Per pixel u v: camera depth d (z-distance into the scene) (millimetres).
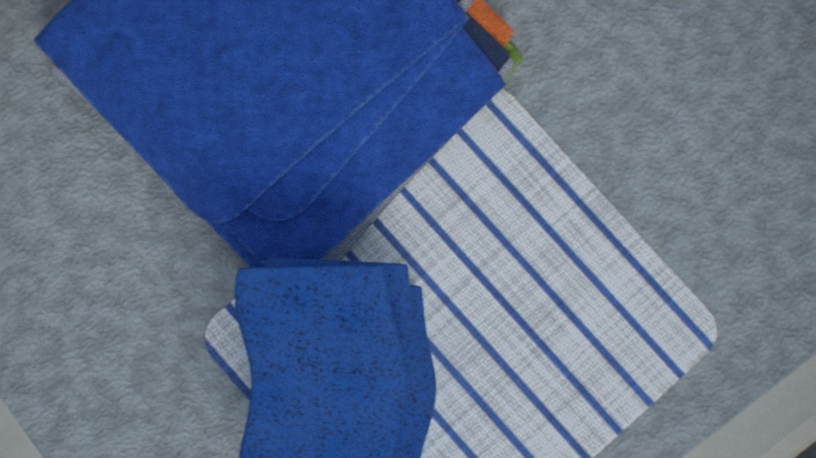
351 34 667
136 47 667
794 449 682
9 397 680
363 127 668
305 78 663
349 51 666
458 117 683
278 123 661
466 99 683
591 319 685
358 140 668
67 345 684
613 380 681
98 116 700
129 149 697
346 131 666
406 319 631
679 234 692
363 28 667
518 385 681
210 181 665
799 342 685
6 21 706
